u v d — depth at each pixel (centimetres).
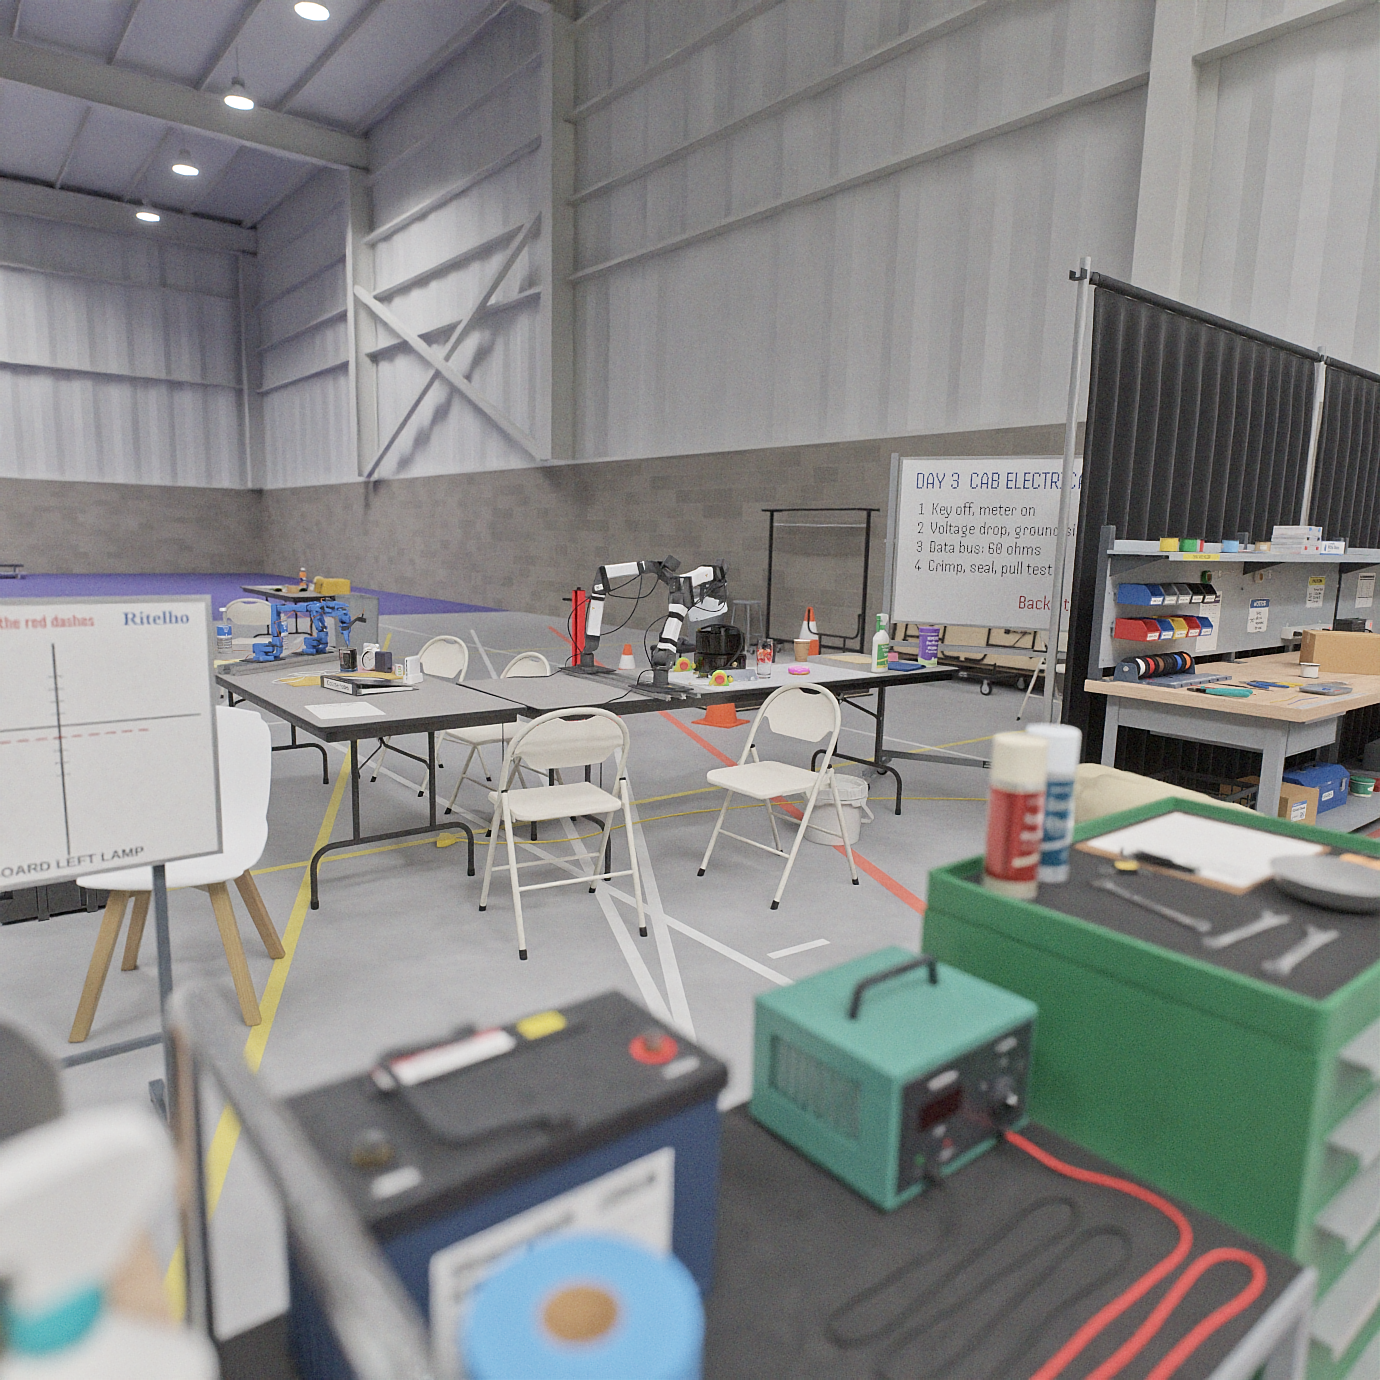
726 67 1224.9
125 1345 38.9
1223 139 781.8
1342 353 729.1
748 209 1208.7
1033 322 922.5
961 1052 97.9
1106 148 856.2
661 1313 48.3
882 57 1021.0
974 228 960.5
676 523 1352.0
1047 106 872.1
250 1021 268.0
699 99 1262.5
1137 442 406.4
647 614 1422.1
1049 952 111.9
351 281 2123.7
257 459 2872.4
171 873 260.3
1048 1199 96.7
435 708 348.0
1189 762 473.1
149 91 1856.6
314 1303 69.0
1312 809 416.6
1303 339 747.2
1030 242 919.8
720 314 1269.4
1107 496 389.2
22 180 2474.4
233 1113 54.0
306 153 2043.1
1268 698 339.4
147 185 2488.7
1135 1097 105.0
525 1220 69.8
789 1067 103.1
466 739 444.9
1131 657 371.6
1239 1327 81.7
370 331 2175.1
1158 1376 76.2
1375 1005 99.1
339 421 2379.8
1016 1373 76.6
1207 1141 99.3
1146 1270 87.9
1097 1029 107.9
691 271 1301.4
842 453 1103.9
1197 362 422.9
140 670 198.3
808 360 1154.0
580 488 1536.8
